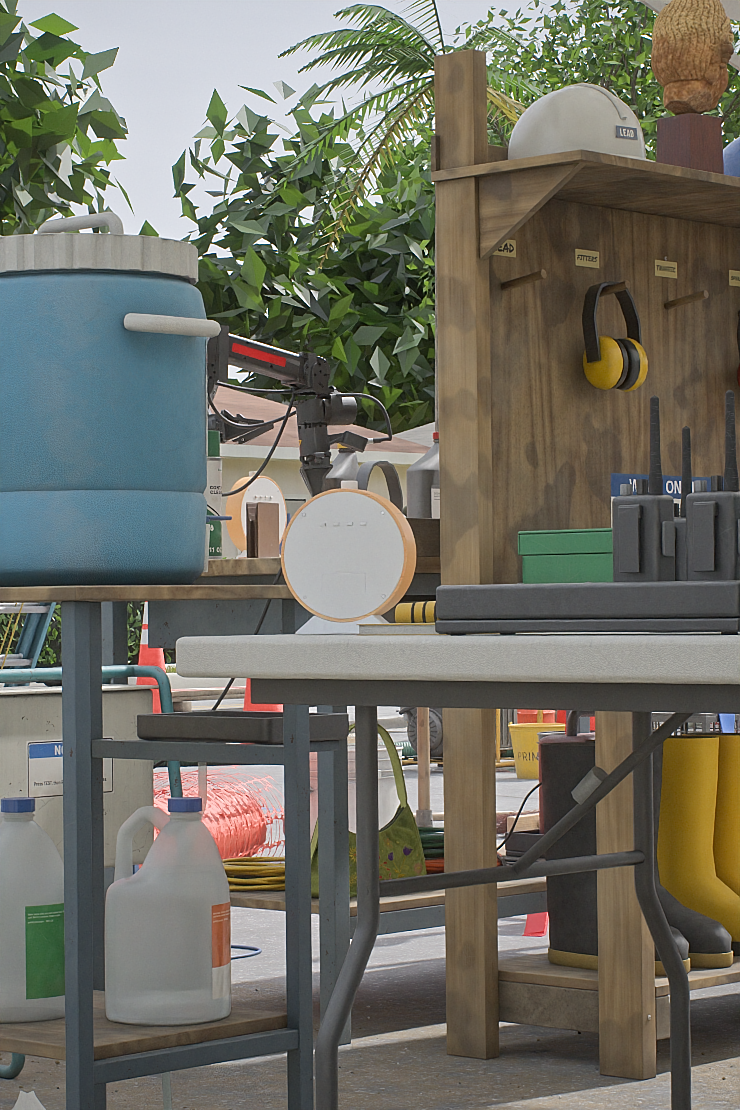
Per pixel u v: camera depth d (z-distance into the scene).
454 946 4.794
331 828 4.922
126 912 3.562
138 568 3.514
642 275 5.236
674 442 5.298
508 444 4.937
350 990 3.031
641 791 3.429
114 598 3.379
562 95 4.794
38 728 4.782
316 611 3.149
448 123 4.815
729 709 2.662
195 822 3.593
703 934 4.770
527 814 9.301
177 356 3.557
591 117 4.743
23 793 4.754
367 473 5.493
